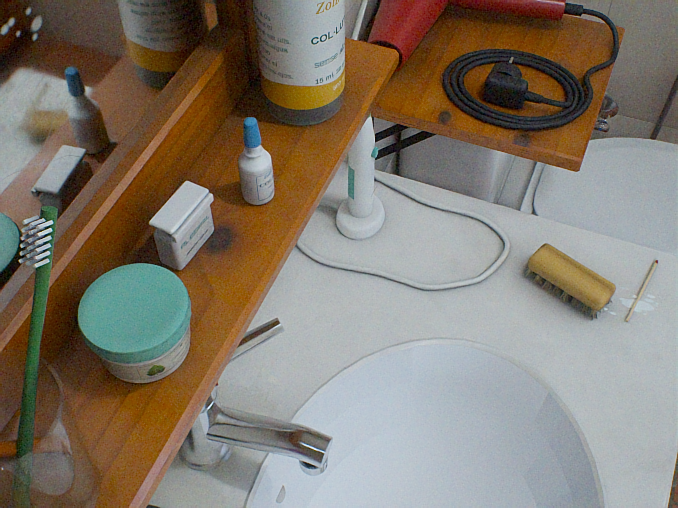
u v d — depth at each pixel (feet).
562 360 2.837
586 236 3.167
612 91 6.356
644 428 2.681
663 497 2.542
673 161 5.228
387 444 3.014
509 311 2.961
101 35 1.723
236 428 2.412
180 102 2.062
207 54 2.174
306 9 1.998
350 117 2.313
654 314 2.949
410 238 3.169
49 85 1.614
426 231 3.189
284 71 2.145
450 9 3.591
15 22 1.474
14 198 1.615
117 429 1.741
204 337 1.878
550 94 3.254
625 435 2.667
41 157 1.657
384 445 3.011
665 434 2.668
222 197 2.135
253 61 2.351
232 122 2.304
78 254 1.802
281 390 2.776
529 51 3.415
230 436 2.422
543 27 3.510
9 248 1.647
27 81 1.550
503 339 2.890
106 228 1.878
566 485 2.740
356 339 2.895
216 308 1.926
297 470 2.797
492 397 2.949
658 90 6.199
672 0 5.659
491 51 3.389
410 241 3.160
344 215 3.170
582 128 3.137
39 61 1.565
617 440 2.657
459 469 2.989
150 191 2.018
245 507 2.526
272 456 2.634
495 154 4.432
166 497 2.554
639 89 6.254
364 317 2.951
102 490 1.661
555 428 2.778
